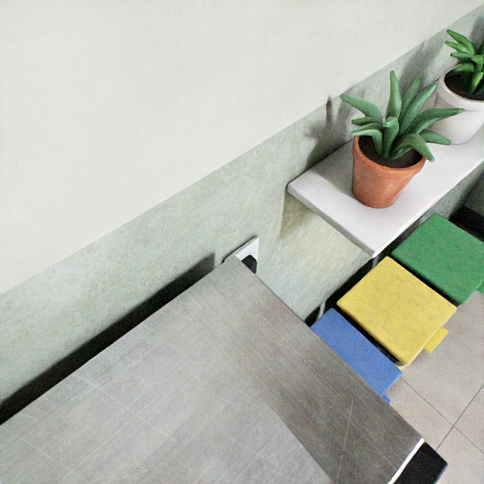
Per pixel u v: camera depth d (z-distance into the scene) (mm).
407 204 760
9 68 359
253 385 561
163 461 504
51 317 551
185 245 667
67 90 399
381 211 747
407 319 1343
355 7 637
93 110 428
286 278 1059
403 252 1505
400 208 753
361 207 751
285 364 580
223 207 683
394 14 724
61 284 530
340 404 551
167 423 528
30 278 492
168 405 541
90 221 504
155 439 517
